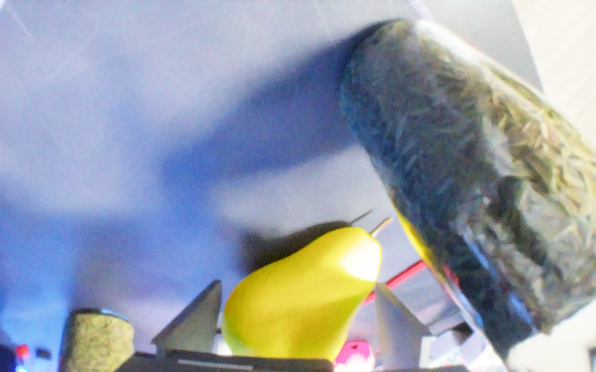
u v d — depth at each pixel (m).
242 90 0.114
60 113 0.104
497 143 0.057
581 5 0.872
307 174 0.147
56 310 0.190
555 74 1.079
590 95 1.200
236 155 0.132
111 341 0.182
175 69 0.103
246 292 0.158
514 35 0.118
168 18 0.092
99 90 0.102
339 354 0.303
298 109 0.123
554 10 0.880
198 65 0.104
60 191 0.126
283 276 0.157
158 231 0.154
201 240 0.164
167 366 0.080
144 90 0.106
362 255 0.154
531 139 0.054
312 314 0.145
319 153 0.140
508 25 0.114
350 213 0.172
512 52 0.124
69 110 0.104
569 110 1.240
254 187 0.146
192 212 0.149
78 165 0.120
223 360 0.092
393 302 0.132
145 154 0.123
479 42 0.118
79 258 0.158
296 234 0.175
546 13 0.887
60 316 0.197
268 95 0.117
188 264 0.176
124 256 0.162
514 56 0.126
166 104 0.111
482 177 0.057
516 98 0.061
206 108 0.116
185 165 0.131
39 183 0.121
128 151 0.121
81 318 0.183
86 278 0.170
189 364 0.082
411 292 0.256
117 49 0.094
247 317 0.148
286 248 0.182
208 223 0.156
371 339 0.324
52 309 0.189
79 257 0.157
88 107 0.105
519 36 0.119
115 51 0.094
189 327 0.116
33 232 0.139
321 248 0.160
